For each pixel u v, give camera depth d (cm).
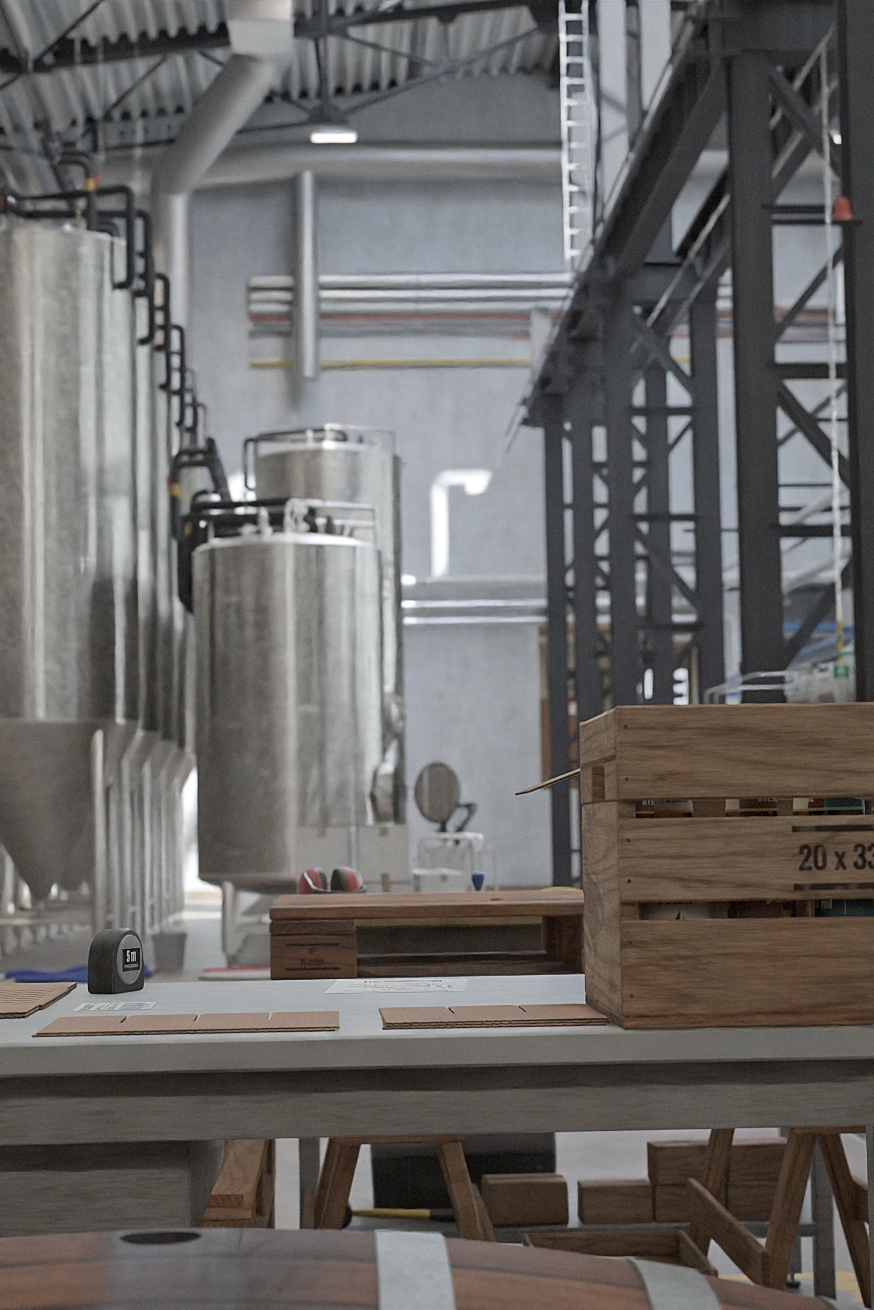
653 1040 196.0
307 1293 139.1
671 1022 196.2
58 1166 201.6
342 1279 141.3
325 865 1244.0
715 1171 468.0
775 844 197.7
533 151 3656.0
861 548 1381.6
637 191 2379.8
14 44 2870.3
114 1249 145.6
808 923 197.3
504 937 488.5
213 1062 194.3
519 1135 505.2
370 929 487.3
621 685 2551.8
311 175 3646.0
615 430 2572.2
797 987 196.9
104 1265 142.7
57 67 2972.0
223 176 3638.7
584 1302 141.7
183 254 3499.0
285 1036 195.2
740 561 1764.8
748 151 1755.4
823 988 197.0
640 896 196.8
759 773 198.1
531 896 436.3
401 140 3659.6
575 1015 204.3
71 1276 141.2
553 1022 200.6
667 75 2603.2
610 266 2557.0
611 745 201.4
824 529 1738.0
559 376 2946.4
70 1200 201.5
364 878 1244.0
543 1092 199.3
